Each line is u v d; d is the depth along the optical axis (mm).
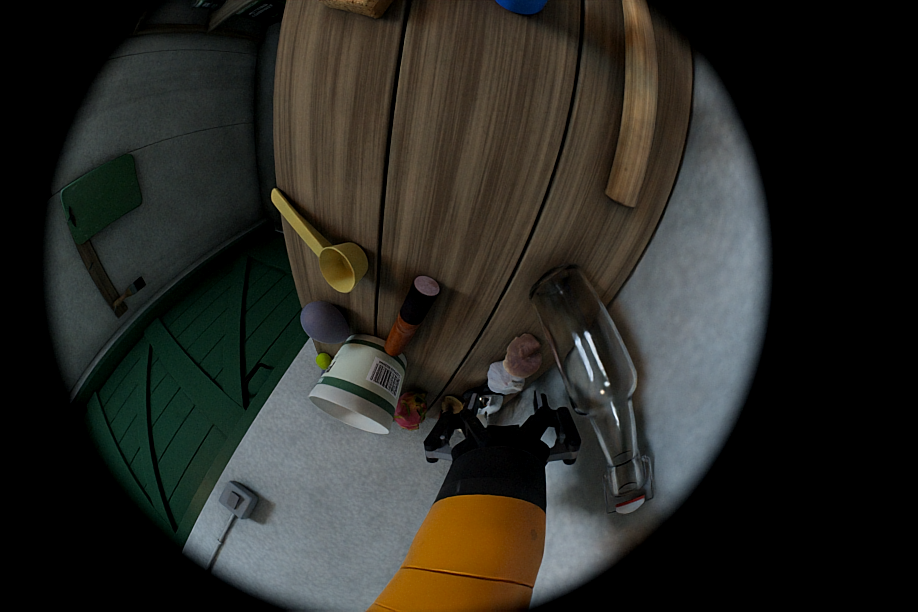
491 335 257
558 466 148
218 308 757
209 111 632
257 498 219
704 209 57
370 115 155
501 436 135
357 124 162
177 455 222
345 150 178
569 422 118
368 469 370
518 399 337
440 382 360
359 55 123
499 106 126
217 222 976
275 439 377
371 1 76
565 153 128
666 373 77
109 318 307
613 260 156
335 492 302
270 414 430
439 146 158
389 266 240
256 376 573
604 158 115
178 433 283
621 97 79
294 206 229
